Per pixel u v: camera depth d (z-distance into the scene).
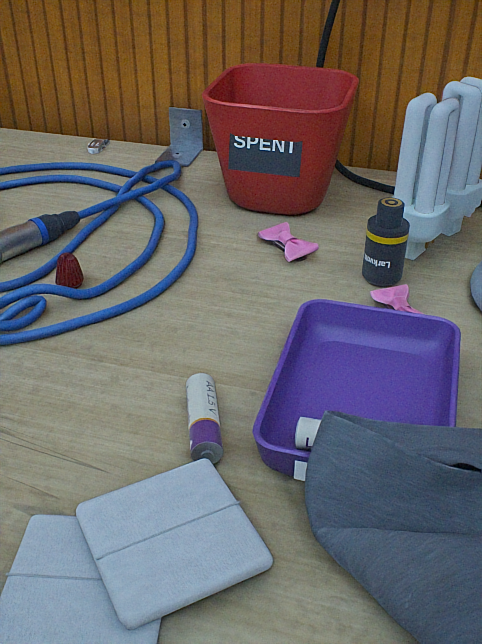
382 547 0.263
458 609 0.240
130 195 0.531
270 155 0.486
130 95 0.639
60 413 0.353
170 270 0.464
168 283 0.443
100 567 0.266
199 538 0.275
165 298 0.437
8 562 0.282
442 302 0.434
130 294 0.440
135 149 0.632
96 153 0.624
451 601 0.243
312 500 0.282
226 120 0.481
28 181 0.567
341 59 0.573
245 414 0.352
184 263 0.460
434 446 0.281
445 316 0.422
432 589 0.247
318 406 0.351
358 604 0.267
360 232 0.507
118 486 0.314
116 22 0.606
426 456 0.278
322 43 0.551
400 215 0.423
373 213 0.531
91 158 0.615
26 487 0.314
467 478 0.278
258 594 0.271
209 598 0.269
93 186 0.569
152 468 0.323
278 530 0.295
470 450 0.280
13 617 0.255
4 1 0.623
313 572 0.279
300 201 0.513
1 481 0.316
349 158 0.616
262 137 0.482
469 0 0.525
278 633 0.258
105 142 0.639
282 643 0.255
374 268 0.439
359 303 0.433
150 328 0.411
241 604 0.267
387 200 0.427
